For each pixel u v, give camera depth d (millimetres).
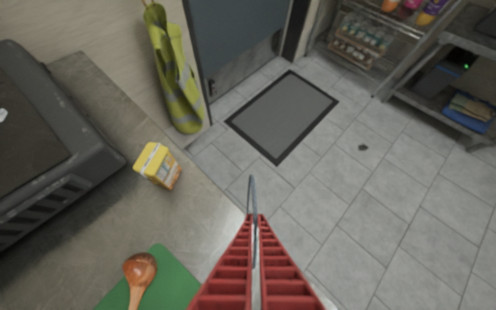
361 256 1200
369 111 1705
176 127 1161
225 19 1201
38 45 582
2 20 514
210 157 1457
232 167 1428
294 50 1827
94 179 403
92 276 363
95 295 352
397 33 1506
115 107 533
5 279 360
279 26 1667
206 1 1036
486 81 1522
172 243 390
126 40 732
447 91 1619
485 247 1257
